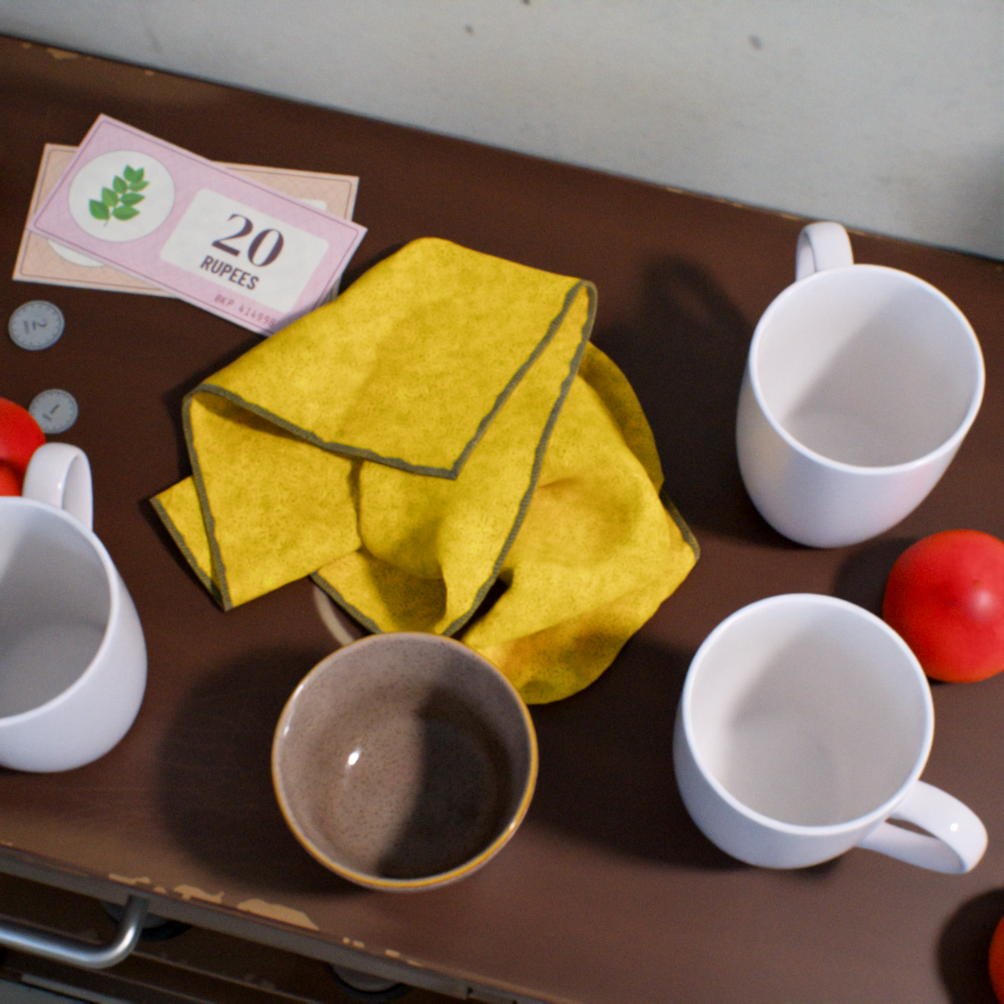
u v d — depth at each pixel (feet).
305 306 2.621
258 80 2.742
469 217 2.676
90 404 2.577
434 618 2.409
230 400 2.486
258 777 2.392
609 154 2.675
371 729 2.367
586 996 2.294
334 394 2.507
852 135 2.482
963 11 2.204
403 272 2.580
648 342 2.605
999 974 2.207
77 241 2.659
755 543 2.499
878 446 2.520
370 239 2.664
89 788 2.389
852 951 2.311
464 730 2.360
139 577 2.488
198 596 2.478
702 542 2.500
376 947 2.316
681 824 2.367
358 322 2.542
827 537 2.371
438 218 2.676
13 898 3.669
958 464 2.537
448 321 2.545
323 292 2.628
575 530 2.410
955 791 2.380
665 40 2.403
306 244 2.655
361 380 2.524
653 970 2.304
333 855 2.207
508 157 2.710
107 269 2.646
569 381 2.468
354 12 2.526
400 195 2.689
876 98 2.397
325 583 2.473
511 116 2.653
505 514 2.356
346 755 2.357
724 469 2.537
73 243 2.658
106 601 2.359
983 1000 2.289
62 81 2.760
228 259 2.647
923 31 2.255
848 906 2.330
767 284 2.635
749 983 2.298
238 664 2.445
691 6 2.327
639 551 2.365
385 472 2.452
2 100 2.750
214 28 2.649
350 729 2.346
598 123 2.612
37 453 2.218
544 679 2.371
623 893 2.337
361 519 2.454
